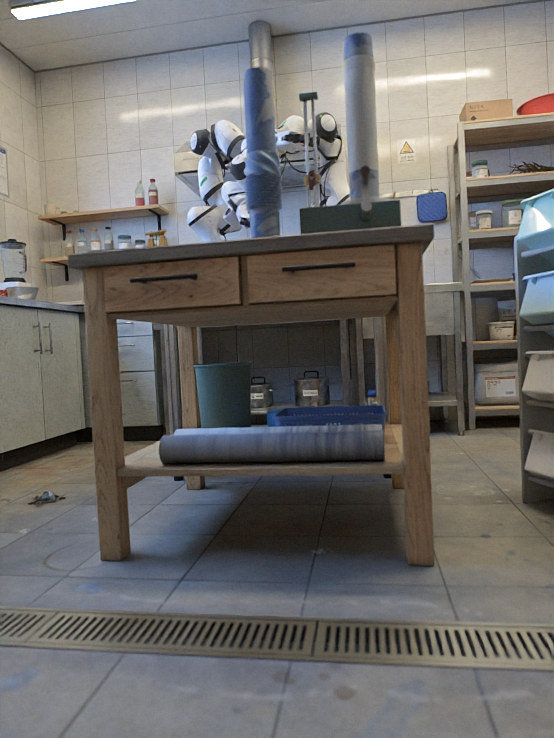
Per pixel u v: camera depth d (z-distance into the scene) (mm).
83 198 3872
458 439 2849
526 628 965
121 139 3808
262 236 1303
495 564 1247
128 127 3796
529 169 3063
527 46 3357
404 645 931
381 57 3501
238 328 3489
